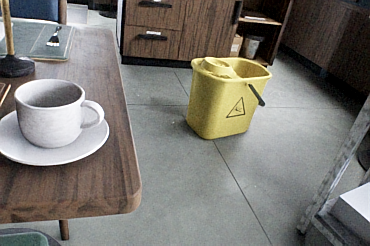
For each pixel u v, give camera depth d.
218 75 1.776
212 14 2.530
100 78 0.595
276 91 2.712
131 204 0.349
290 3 2.692
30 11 1.037
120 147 0.415
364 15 2.760
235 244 1.195
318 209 1.198
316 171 1.732
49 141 0.365
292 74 3.222
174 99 2.216
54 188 0.331
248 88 1.724
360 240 1.121
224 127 1.816
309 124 2.246
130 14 2.351
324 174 1.719
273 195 1.488
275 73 3.152
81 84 0.558
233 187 1.487
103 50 0.735
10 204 0.302
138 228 1.181
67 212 0.327
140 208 1.269
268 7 3.013
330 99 2.776
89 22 3.589
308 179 1.652
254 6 3.144
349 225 1.156
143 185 1.390
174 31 2.521
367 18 2.715
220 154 1.714
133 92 2.197
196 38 2.609
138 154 1.580
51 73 0.576
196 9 2.470
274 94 2.642
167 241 1.153
